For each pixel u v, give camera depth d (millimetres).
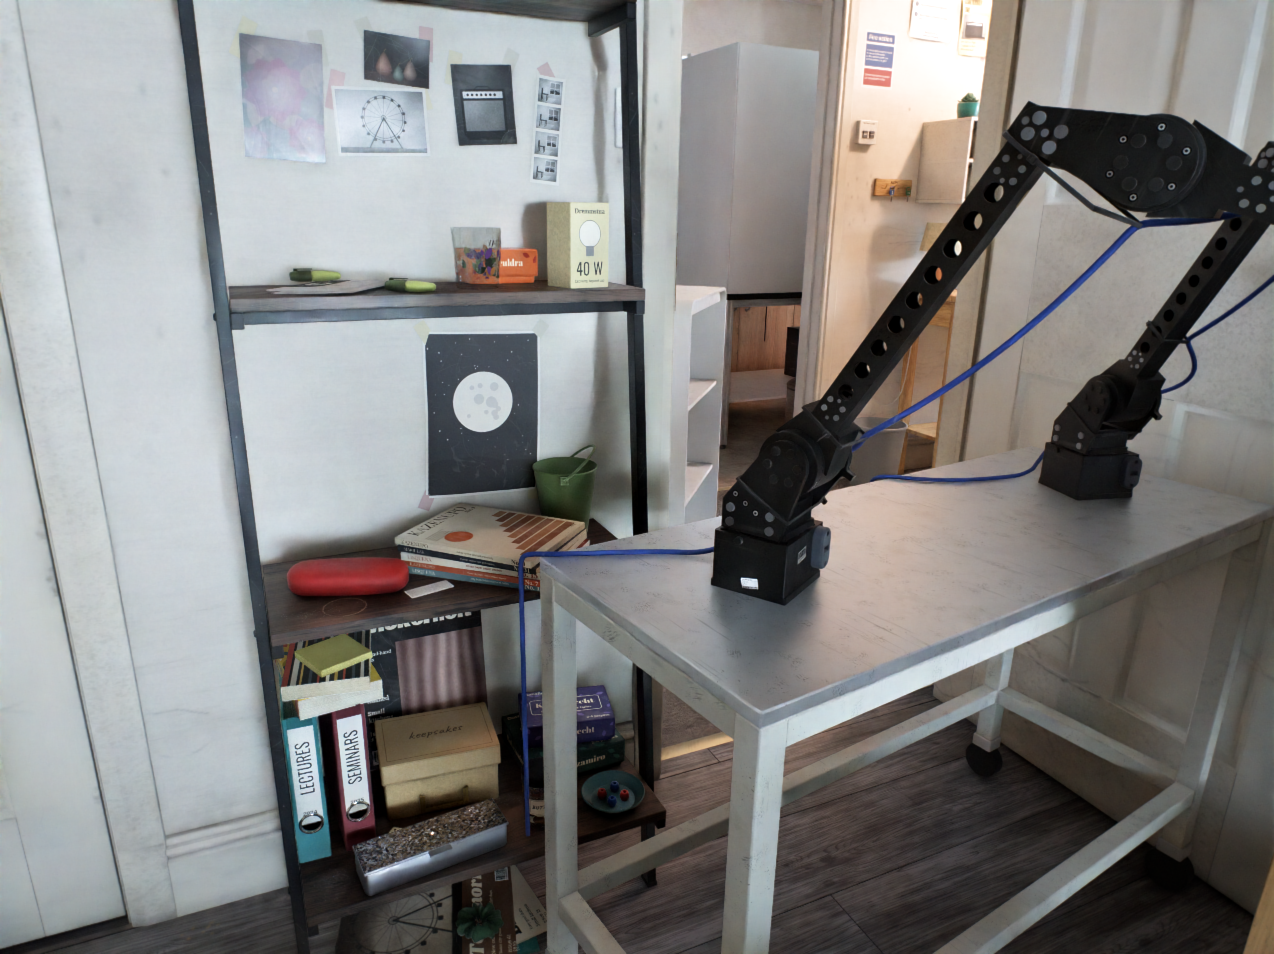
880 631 836
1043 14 1526
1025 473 1346
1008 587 941
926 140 3356
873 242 3419
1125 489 1254
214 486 1200
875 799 1640
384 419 1276
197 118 949
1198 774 1348
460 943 1282
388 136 1168
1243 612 1264
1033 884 1159
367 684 1134
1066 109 629
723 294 2561
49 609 1156
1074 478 1243
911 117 3331
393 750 1275
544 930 1314
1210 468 1352
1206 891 1420
